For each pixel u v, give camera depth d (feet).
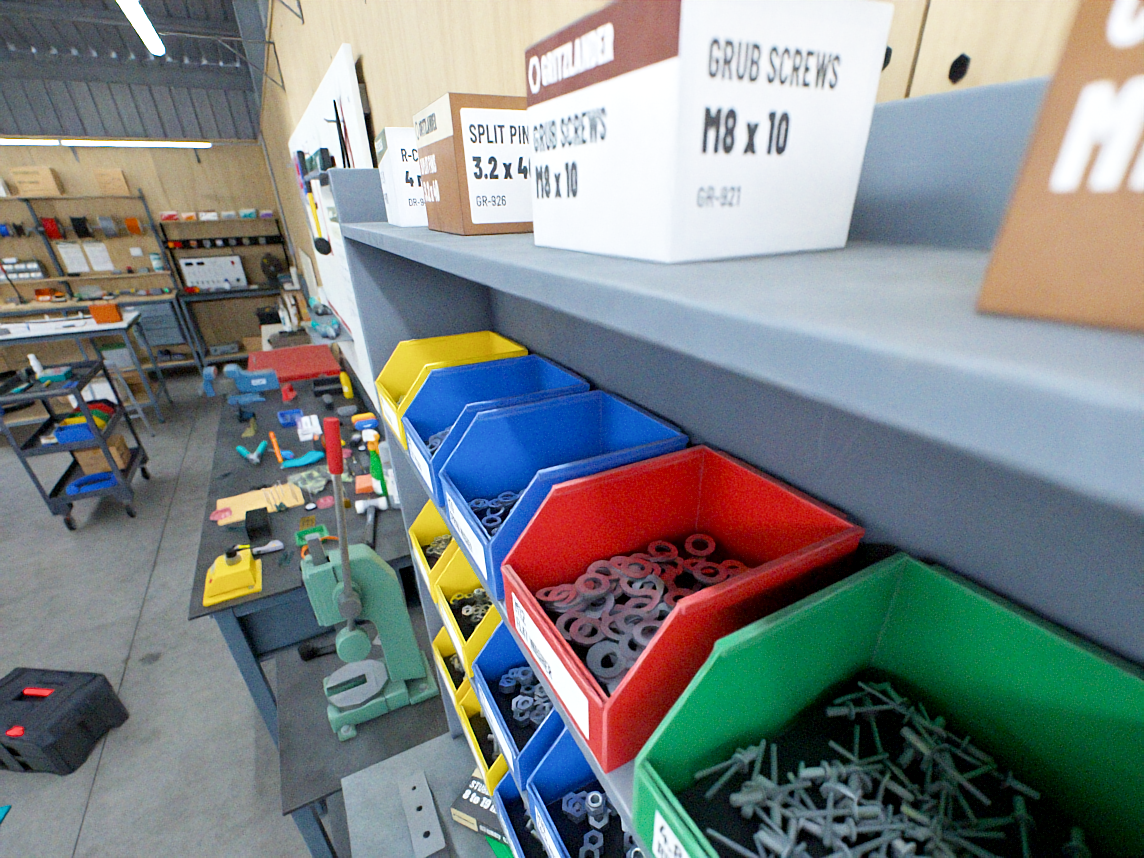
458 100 1.084
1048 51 0.655
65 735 7.045
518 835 2.258
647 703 0.872
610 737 0.861
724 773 0.840
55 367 13.096
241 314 25.183
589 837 1.497
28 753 6.934
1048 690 0.758
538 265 0.647
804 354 0.334
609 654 1.002
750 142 0.608
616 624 1.050
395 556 5.469
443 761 3.541
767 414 1.159
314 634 5.725
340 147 4.366
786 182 0.656
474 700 2.772
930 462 0.872
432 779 3.432
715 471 1.287
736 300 0.406
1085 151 0.282
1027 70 0.676
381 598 3.986
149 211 22.036
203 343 24.787
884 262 0.600
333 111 4.530
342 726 4.167
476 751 2.506
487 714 1.915
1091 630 0.734
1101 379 0.223
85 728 7.339
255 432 8.505
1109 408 0.213
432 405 1.990
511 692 1.924
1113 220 0.281
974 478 0.818
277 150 14.208
